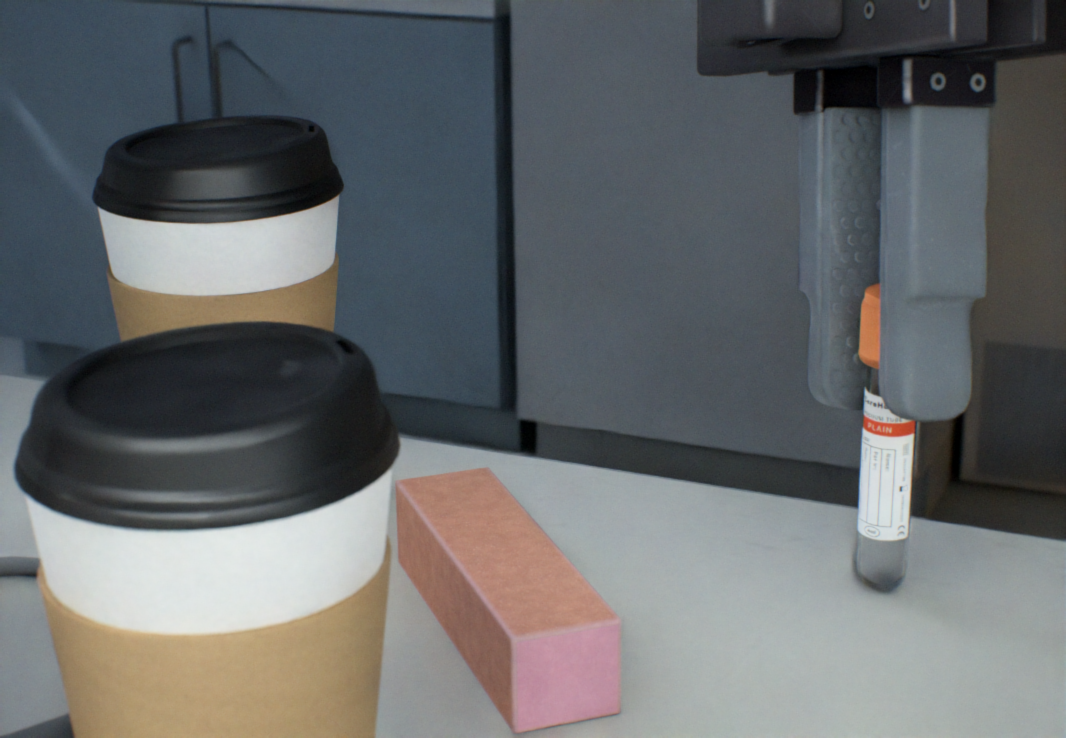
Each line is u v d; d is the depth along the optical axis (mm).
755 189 2241
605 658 422
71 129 2660
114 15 2570
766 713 428
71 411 315
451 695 438
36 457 315
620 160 2302
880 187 471
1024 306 2353
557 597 431
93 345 2767
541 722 421
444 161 2428
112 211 487
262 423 305
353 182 2495
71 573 315
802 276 477
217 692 315
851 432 2287
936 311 441
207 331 350
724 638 462
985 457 2433
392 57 2413
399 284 2515
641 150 2286
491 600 430
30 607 484
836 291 468
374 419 324
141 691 316
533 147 2345
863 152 467
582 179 2331
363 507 319
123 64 2589
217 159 480
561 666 419
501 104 2391
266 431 304
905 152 434
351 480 314
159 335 348
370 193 2489
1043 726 420
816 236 470
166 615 310
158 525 301
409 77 2412
